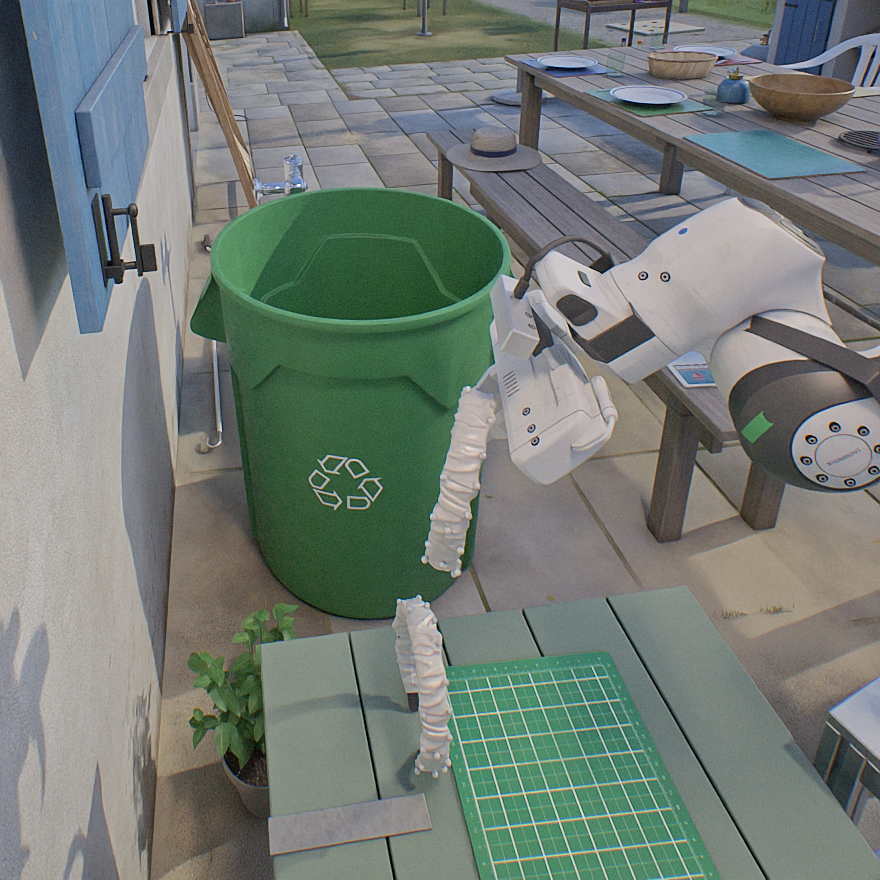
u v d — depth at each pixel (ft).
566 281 1.885
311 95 18.840
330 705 2.628
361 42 25.832
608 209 11.085
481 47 23.828
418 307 5.795
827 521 5.482
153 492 4.864
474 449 1.883
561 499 5.809
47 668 2.291
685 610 2.903
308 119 16.696
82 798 2.562
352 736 2.526
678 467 5.116
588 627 2.857
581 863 2.158
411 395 4.183
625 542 5.395
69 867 2.347
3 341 2.133
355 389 4.134
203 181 13.158
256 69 22.329
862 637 4.632
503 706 2.586
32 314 2.445
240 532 5.662
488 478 6.058
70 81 2.143
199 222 11.412
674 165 11.314
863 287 8.599
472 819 2.274
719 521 5.531
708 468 6.040
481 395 2.062
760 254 1.717
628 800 2.301
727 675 2.657
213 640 4.833
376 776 2.413
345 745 2.500
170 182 8.110
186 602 5.109
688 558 5.240
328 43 25.999
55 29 2.004
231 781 4.045
